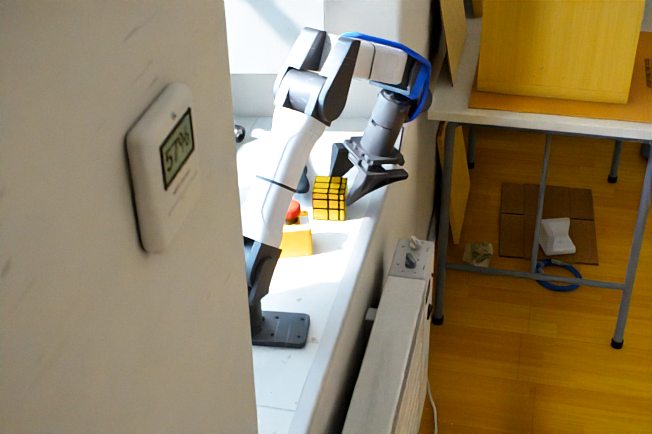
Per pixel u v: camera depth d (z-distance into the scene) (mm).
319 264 1596
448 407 2476
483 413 2456
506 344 2672
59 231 579
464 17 2657
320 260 1605
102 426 676
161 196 682
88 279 626
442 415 2453
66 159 577
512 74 2344
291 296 1527
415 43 2143
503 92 2376
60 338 596
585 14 2223
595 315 2769
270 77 1979
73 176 589
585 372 2575
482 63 2346
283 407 1325
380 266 1995
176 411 828
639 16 2198
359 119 2012
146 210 682
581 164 3464
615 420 2430
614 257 2999
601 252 3021
